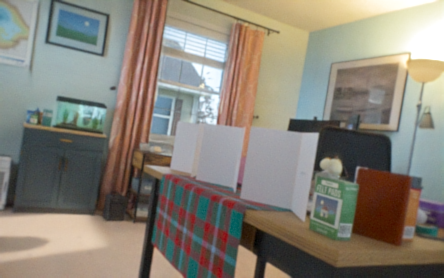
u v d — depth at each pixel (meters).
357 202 0.714
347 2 3.795
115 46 3.790
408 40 3.640
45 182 3.271
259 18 4.548
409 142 3.501
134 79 3.801
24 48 3.396
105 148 3.842
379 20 3.968
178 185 1.083
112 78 3.807
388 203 0.675
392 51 3.782
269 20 4.618
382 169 2.062
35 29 3.443
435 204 0.939
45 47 3.496
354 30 4.251
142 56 3.762
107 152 3.856
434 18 3.436
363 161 2.097
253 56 4.427
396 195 0.667
